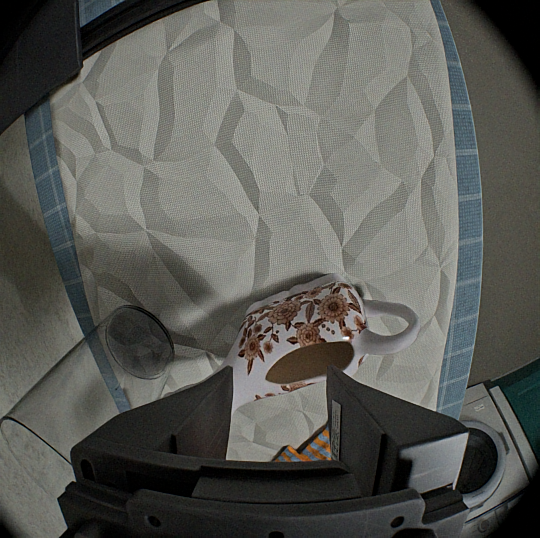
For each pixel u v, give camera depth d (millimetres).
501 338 1140
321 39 153
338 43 152
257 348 182
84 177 204
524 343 1127
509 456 778
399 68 151
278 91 170
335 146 178
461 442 51
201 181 197
